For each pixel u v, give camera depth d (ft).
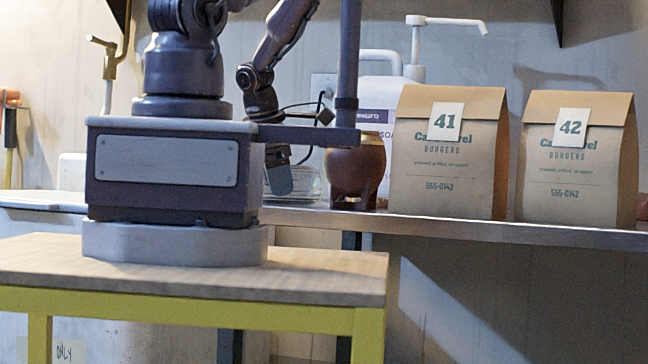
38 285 4.157
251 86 6.244
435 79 7.764
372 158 6.176
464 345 7.686
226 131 4.690
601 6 7.306
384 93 7.168
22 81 9.161
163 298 4.138
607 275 7.299
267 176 6.298
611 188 5.742
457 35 7.700
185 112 4.801
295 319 4.115
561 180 5.866
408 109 6.161
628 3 7.234
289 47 6.064
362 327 4.098
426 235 5.841
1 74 9.252
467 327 7.678
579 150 5.826
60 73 9.005
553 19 7.435
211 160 4.697
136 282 4.137
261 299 4.114
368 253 5.750
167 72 4.843
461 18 7.688
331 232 8.072
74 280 4.149
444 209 6.029
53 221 6.852
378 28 7.926
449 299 7.728
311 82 8.108
